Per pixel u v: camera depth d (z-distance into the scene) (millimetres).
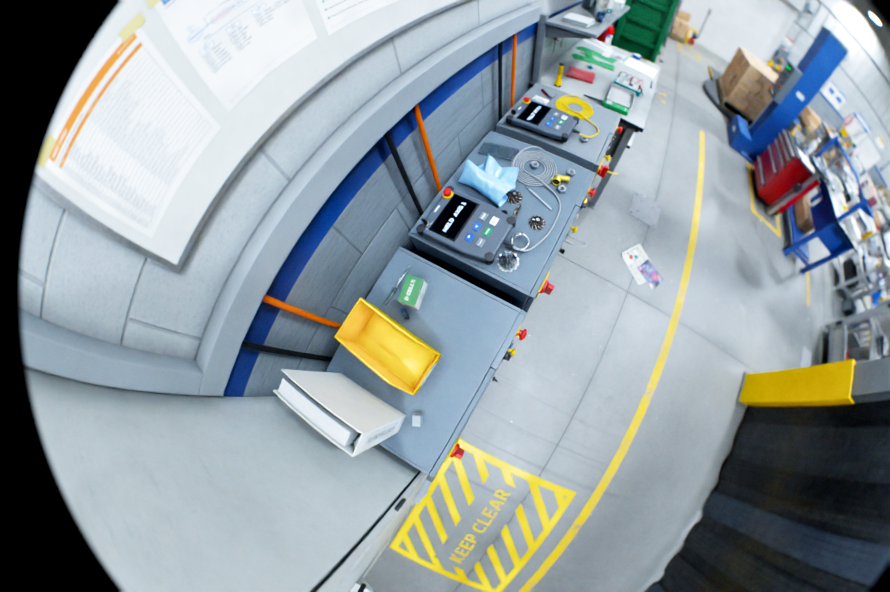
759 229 2062
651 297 1856
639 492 1462
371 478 610
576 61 1377
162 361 243
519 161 1009
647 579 1193
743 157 2380
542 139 1054
